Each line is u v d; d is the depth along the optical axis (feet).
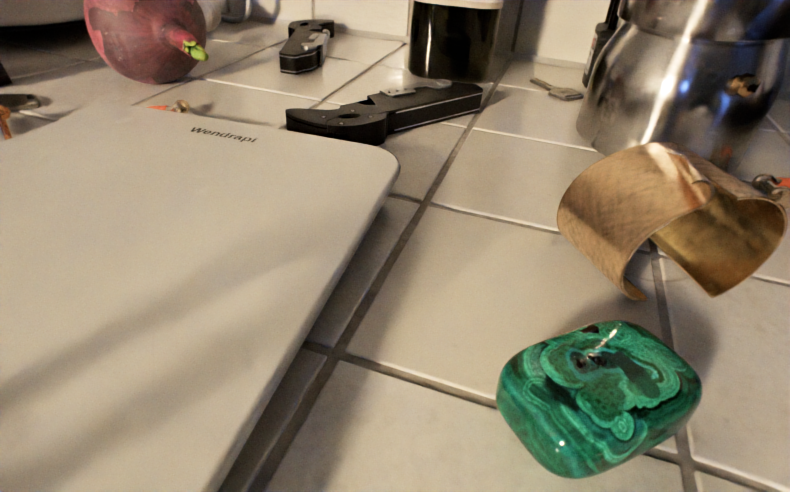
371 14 1.529
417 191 0.761
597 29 1.208
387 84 1.185
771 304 0.588
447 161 0.865
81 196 0.578
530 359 0.409
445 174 0.822
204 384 0.372
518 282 0.593
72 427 0.334
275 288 0.466
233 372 0.383
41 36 1.350
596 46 1.200
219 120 0.788
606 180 0.558
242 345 0.406
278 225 0.554
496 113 1.066
